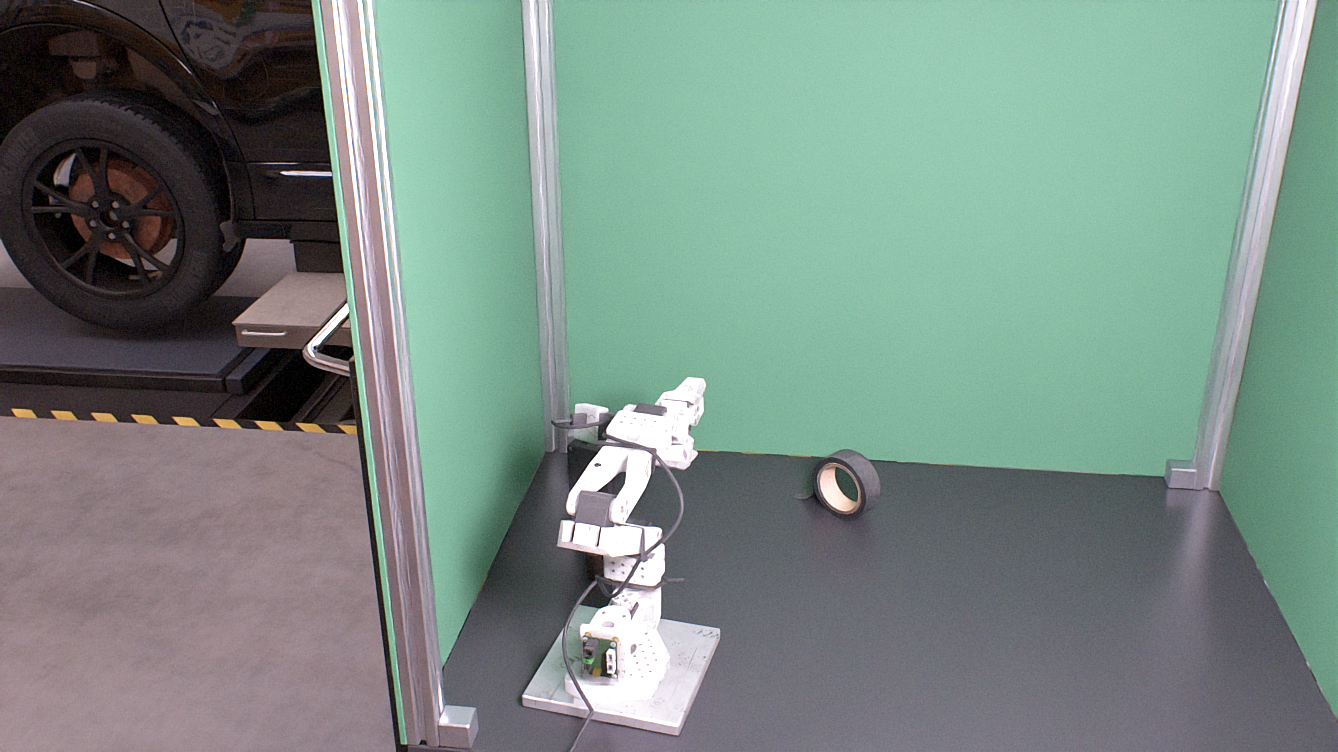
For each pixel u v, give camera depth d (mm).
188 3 3569
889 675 1245
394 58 1035
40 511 3219
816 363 1599
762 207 1523
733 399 1635
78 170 3983
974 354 1566
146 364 3923
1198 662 1261
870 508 1500
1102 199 1466
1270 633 1304
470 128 1258
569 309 1612
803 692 1222
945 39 1415
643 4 1442
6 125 4060
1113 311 1520
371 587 2905
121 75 4137
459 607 1306
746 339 1598
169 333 4148
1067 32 1395
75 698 2553
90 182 3912
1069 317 1531
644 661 1221
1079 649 1281
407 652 1112
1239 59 1383
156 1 3574
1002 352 1560
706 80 1468
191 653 2685
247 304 4380
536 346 1591
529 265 1532
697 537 1477
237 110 3660
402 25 1050
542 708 1198
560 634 1285
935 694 1219
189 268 3915
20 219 3915
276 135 3687
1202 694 1217
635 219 1550
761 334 1592
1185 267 1487
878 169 1486
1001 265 1515
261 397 3888
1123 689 1224
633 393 1650
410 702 1135
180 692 2569
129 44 3618
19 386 3918
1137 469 1602
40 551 3049
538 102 1481
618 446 1165
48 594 2885
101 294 3993
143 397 3843
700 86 1472
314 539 3093
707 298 1581
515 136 1435
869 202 1504
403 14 1051
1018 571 1410
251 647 2703
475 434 1333
